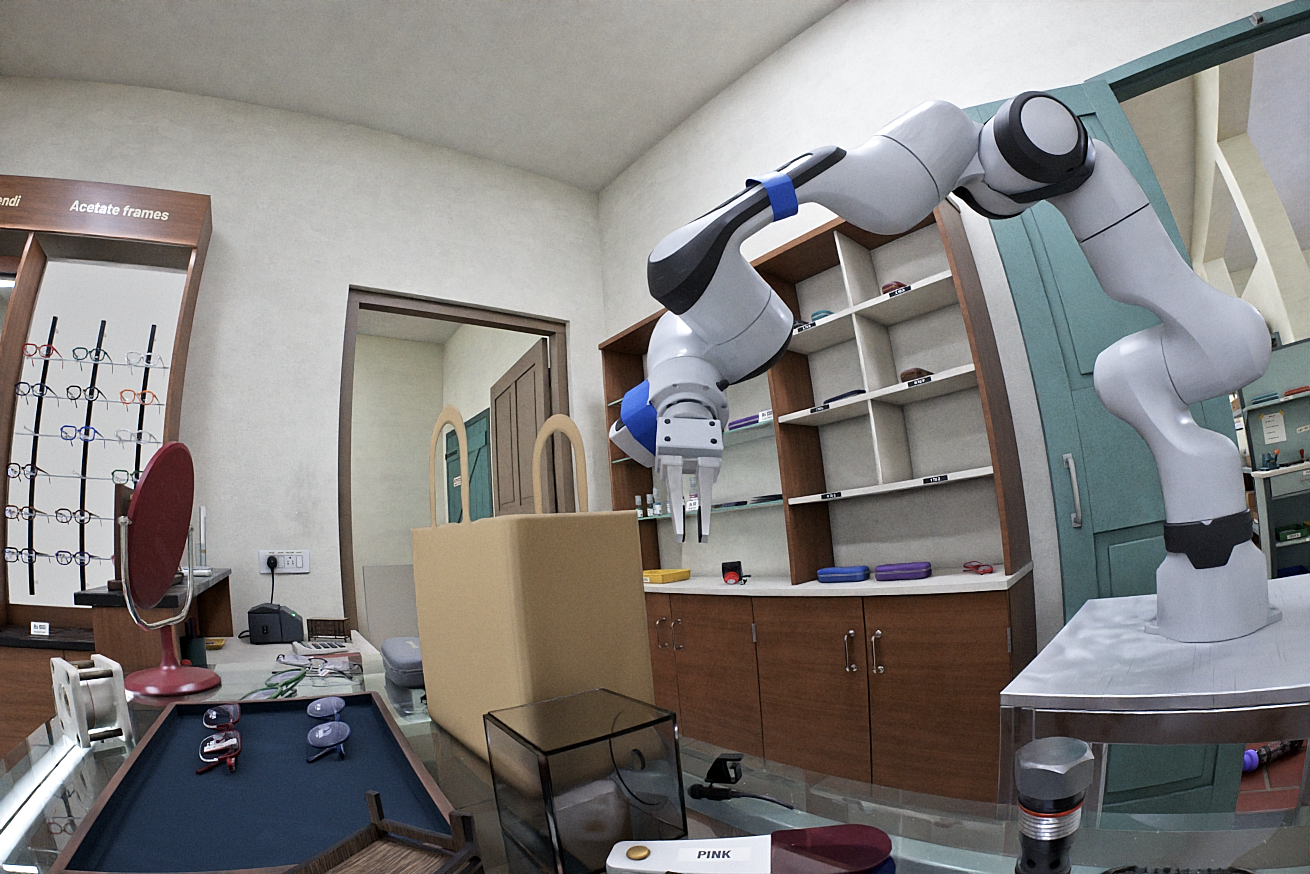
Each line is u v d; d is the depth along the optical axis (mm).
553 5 1712
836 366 1793
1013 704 452
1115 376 541
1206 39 783
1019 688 461
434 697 442
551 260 2763
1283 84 1478
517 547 329
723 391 561
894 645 1271
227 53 1481
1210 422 871
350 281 2048
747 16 1842
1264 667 278
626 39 1937
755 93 2131
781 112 2017
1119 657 450
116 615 518
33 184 974
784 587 1583
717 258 515
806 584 1586
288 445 1778
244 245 1752
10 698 703
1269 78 1490
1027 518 1278
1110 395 555
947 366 1486
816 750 1408
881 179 505
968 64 1390
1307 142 1831
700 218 555
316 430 1862
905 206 519
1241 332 376
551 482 2674
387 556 4408
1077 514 995
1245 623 362
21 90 995
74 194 1097
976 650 1102
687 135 2472
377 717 424
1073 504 1034
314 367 1896
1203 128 1962
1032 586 1230
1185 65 876
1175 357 455
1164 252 437
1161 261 439
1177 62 886
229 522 1574
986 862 178
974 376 1287
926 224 1527
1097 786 619
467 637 378
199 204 1439
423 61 1870
